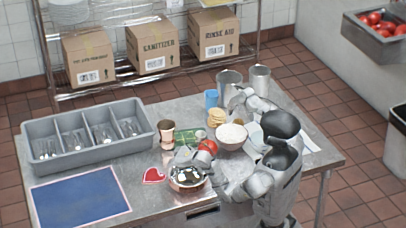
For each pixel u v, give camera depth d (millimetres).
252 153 2470
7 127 4112
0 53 4230
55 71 4351
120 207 2213
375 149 3867
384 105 4125
